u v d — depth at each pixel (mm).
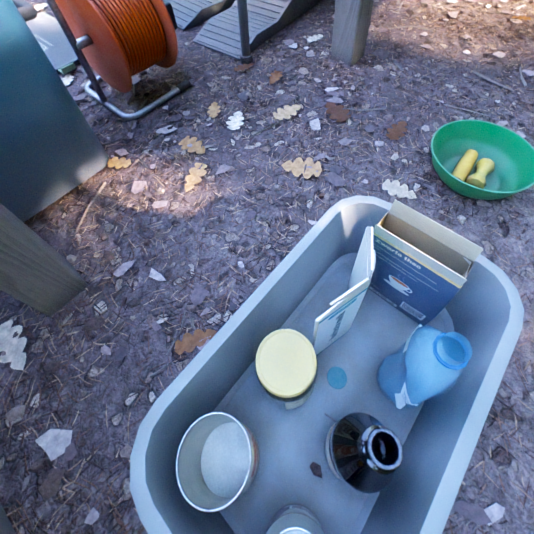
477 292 450
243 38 905
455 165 685
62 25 707
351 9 824
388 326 501
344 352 482
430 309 453
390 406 440
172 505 329
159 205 666
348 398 448
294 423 434
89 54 834
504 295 411
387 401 443
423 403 437
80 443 436
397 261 435
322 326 368
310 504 388
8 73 507
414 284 440
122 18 712
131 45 741
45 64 543
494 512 378
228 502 313
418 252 393
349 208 504
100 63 821
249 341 443
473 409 339
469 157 661
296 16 1104
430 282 415
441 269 385
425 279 419
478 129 675
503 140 658
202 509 310
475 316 452
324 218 488
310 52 978
